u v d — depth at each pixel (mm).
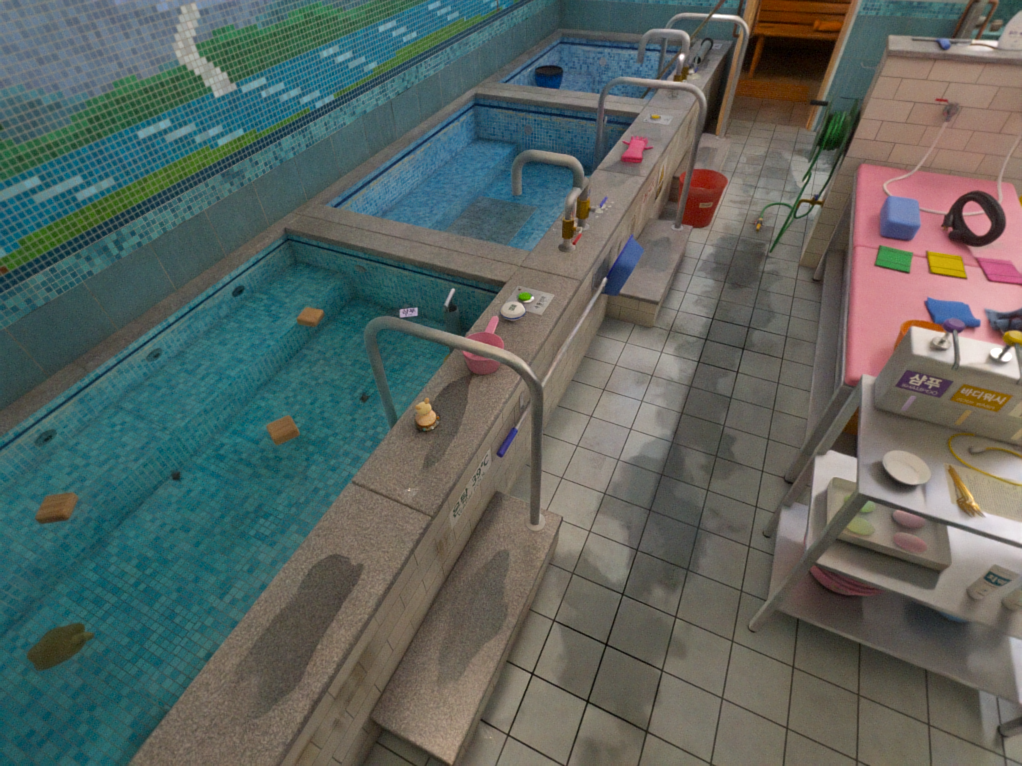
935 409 1370
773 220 3855
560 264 2408
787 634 1904
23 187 1784
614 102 3793
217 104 2310
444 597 1844
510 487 2336
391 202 3533
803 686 1788
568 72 5366
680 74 3688
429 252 2521
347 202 3149
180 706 1227
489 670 1677
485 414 1805
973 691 1758
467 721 1583
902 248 2315
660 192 3679
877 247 2332
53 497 1706
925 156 2738
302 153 2812
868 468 1314
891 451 1313
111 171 2010
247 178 2554
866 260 2264
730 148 4725
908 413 1410
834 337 2647
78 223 1962
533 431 1614
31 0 1665
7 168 1731
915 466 1300
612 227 2611
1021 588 1351
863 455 1341
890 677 1796
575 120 3876
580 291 2448
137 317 2262
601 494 2334
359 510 1567
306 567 1450
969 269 2191
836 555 1517
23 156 1760
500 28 4249
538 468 1749
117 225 2085
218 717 1208
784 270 3426
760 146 4729
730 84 4280
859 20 4271
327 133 2928
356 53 2947
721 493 2313
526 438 2339
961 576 1461
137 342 2239
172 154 2198
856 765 1634
